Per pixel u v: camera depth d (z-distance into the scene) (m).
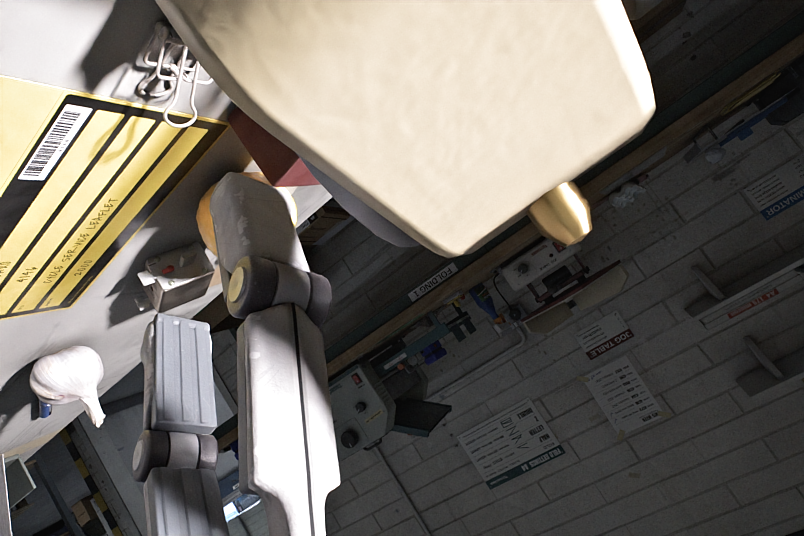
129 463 3.928
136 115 0.267
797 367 1.919
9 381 0.474
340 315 2.823
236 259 0.105
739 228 2.095
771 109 1.596
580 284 1.916
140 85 0.249
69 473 5.754
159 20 0.225
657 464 2.309
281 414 0.085
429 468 2.726
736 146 2.069
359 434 2.103
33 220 0.294
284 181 0.307
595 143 0.060
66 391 0.456
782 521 2.156
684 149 2.136
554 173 0.063
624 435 2.346
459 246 0.069
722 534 2.242
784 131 2.006
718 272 2.140
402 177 0.056
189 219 0.397
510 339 2.491
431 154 0.055
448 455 2.678
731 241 2.111
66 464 5.230
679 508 2.295
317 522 0.078
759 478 2.167
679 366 2.232
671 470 2.290
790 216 2.029
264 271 0.096
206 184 0.366
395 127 0.051
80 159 0.272
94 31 0.212
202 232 0.363
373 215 0.068
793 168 2.005
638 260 2.246
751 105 2.036
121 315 0.486
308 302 0.102
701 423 2.225
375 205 0.059
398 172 0.056
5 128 0.229
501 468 2.575
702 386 2.208
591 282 1.858
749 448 2.169
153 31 0.229
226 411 4.959
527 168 0.060
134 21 0.219
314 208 0.524
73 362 0.458
